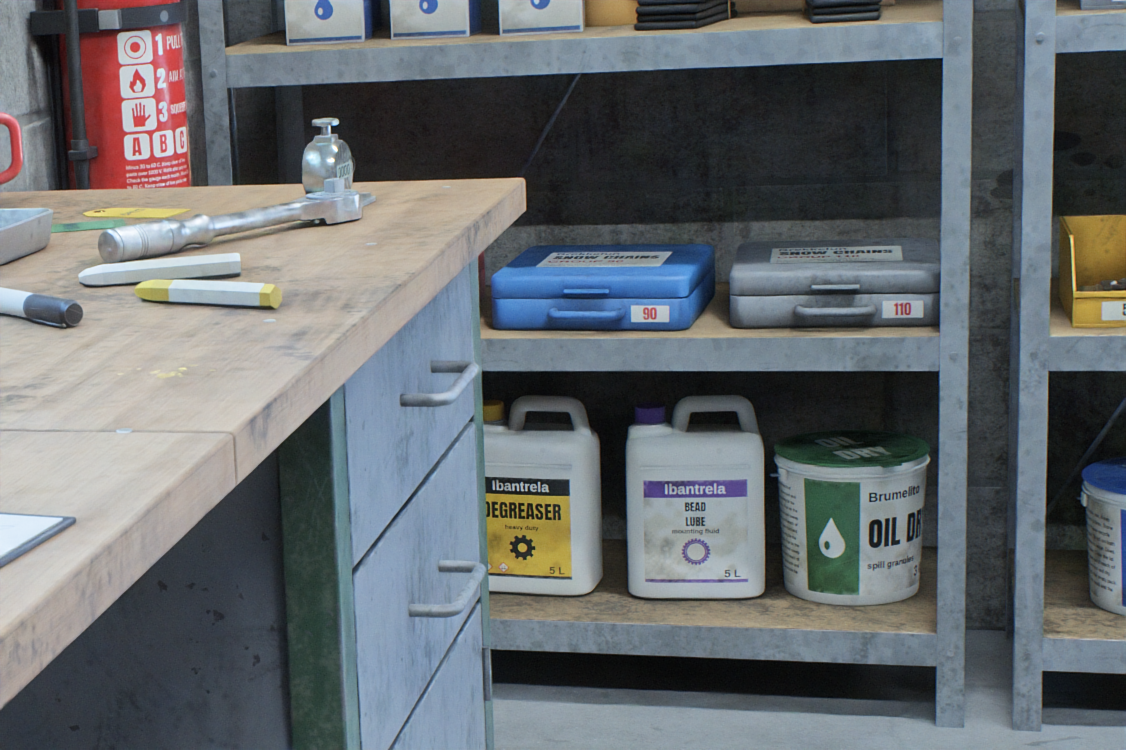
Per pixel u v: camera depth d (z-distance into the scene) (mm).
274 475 1661
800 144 3523
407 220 1927
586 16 3344
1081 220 3272
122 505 1127
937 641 3208
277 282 1689
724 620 3324
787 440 3440
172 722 1732
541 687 3499
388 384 1791
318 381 1425
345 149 2023
